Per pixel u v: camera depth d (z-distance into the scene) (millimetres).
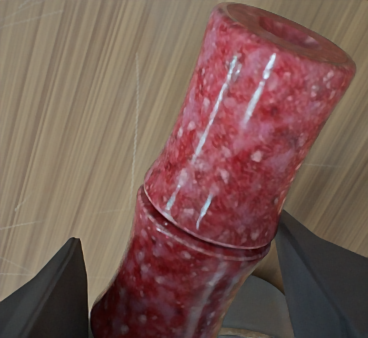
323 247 161
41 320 151
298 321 174
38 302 155
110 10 229
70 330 172
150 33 234
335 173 267
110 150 261
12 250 288
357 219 280
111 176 267
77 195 272
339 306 132
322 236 285
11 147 260
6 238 285
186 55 239
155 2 228
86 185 270
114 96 248
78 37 235
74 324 176
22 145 259
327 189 271
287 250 174
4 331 143
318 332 150
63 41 236
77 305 182
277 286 300
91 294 303
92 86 245
